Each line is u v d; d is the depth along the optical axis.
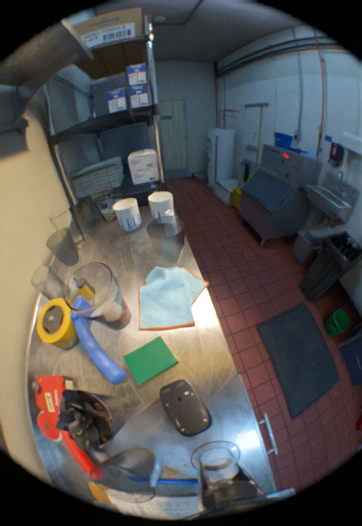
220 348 0.237
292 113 0.932
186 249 0.419
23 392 0.100
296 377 0.672
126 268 0.384
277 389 0.657
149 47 0.154
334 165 0.752
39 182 0.321
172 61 1.313
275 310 1.116
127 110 0.370
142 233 0.484
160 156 0.516
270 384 0.701
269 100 1.102
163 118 2.392
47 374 0.174
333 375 0.543
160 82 1.714
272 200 1.283
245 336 1.005
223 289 1.324
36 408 0.094
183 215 2.223
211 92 2.020
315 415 0.363
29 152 0.237
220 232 1.892
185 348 0.242
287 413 0.486
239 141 2.223
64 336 0.208
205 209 2.319
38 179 0.313
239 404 0.158
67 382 0.160
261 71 0.805
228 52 0.859
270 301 1.184
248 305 1.188
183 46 0.789
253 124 1.672
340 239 0.900
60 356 0.213
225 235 1.846
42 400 0.107
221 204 2.423
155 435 0.124
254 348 0.926
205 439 0.116
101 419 0.095
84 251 0.445
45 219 0.368
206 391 0.183
